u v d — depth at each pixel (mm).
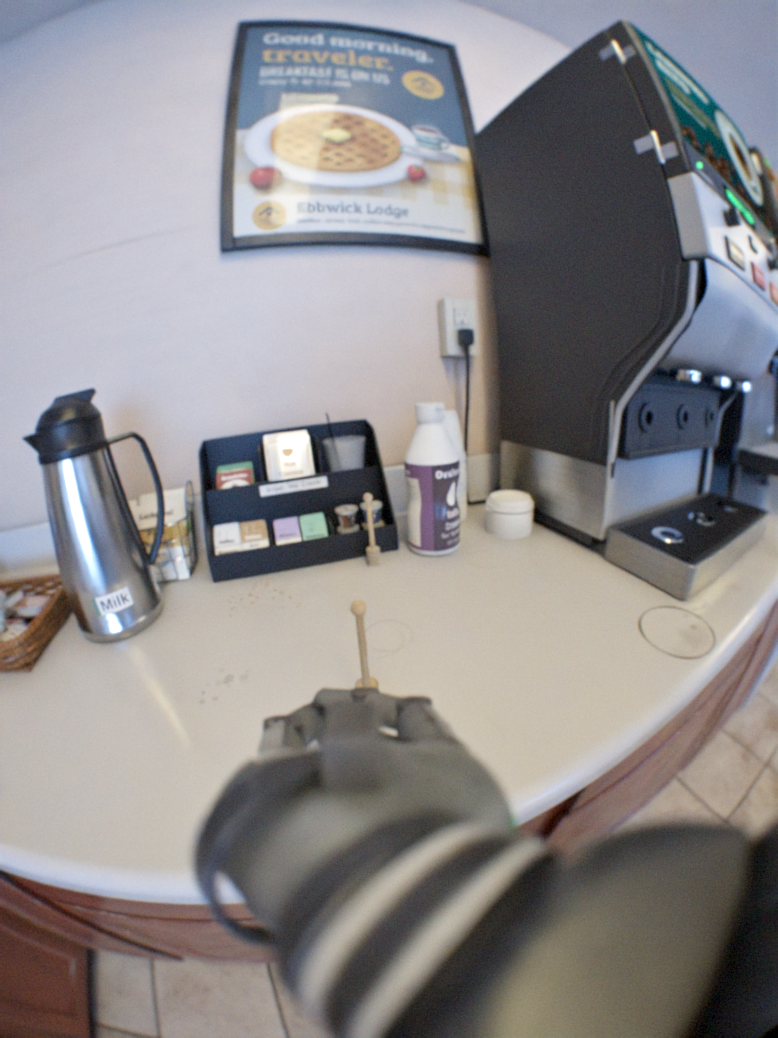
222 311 561
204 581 518
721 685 419
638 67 153
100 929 185
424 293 658
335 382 659
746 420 568
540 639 347
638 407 425
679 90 154
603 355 421
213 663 342
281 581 512
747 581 348
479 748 234
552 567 487
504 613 400
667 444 469
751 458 543
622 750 208
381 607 437
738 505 486
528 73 522
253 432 610
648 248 296
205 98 390
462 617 403
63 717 234
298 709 172
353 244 583
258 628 404
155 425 578
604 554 487
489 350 732
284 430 625
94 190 394
